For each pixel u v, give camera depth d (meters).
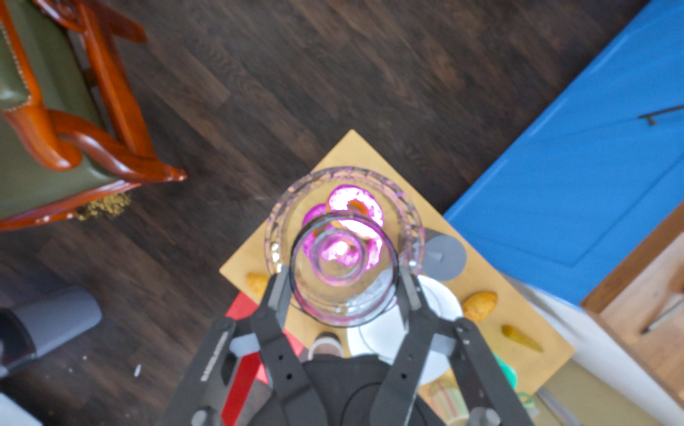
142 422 1.361
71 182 0.790
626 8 1.275
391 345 0.569
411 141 1.292
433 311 0.131
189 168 1.269
